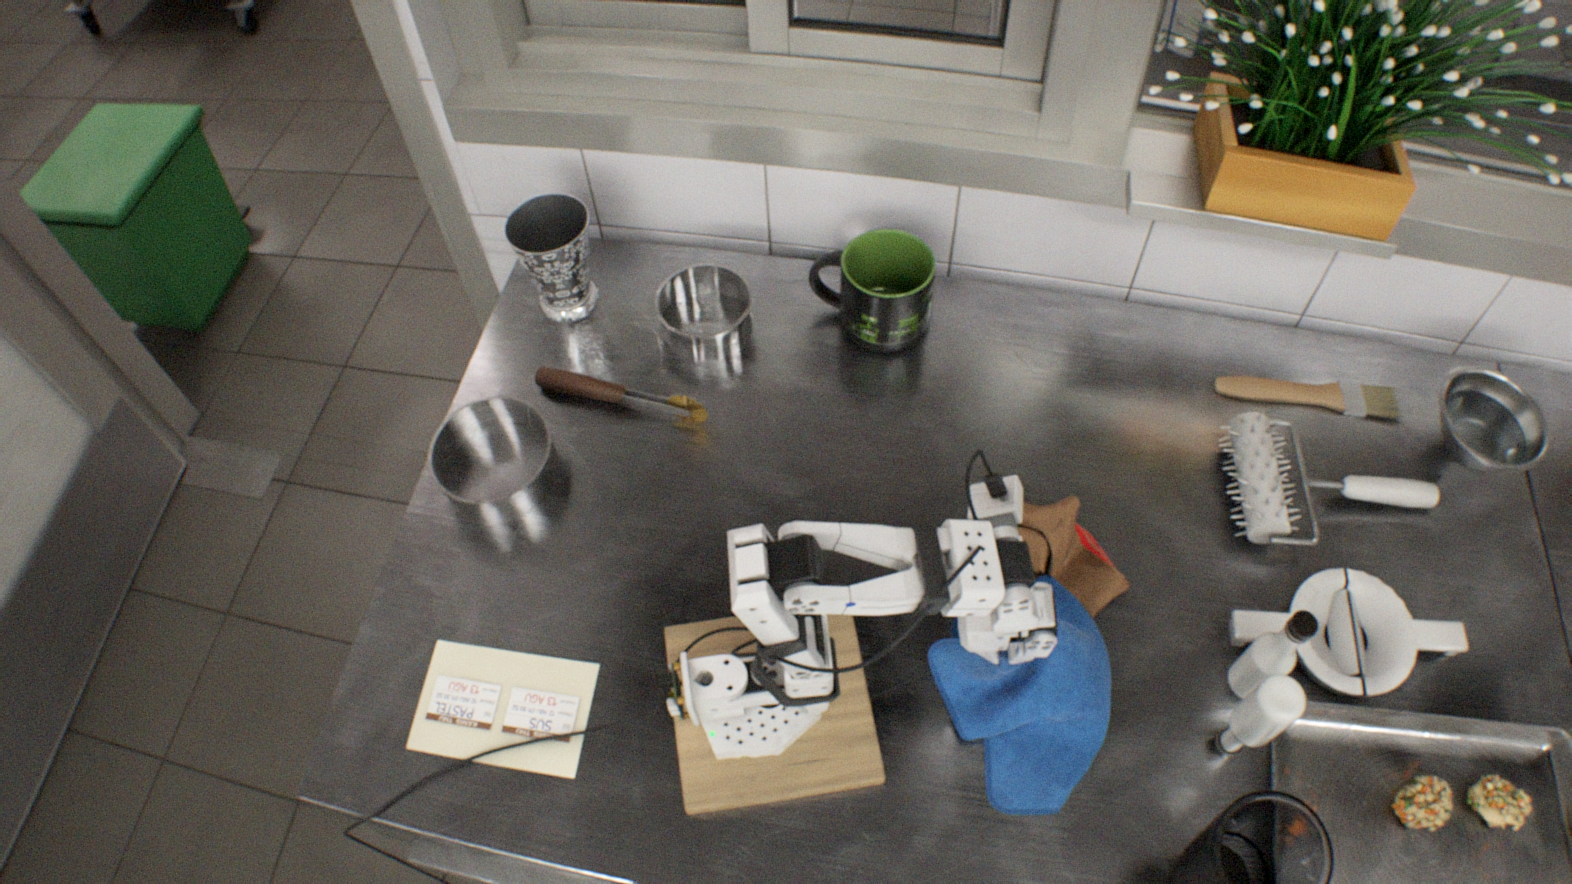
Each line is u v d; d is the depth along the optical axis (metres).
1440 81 0.747
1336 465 0.912
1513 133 1.646
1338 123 0.792
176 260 1.980
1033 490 0.909
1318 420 0.942
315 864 1.492
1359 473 0.906
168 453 1.868
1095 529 0.885
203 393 2.045
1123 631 0.829
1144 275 1.025
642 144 1.002
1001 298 1.038
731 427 0.958
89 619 1.661
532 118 0.995
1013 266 1.054
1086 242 1.003
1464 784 0.732
